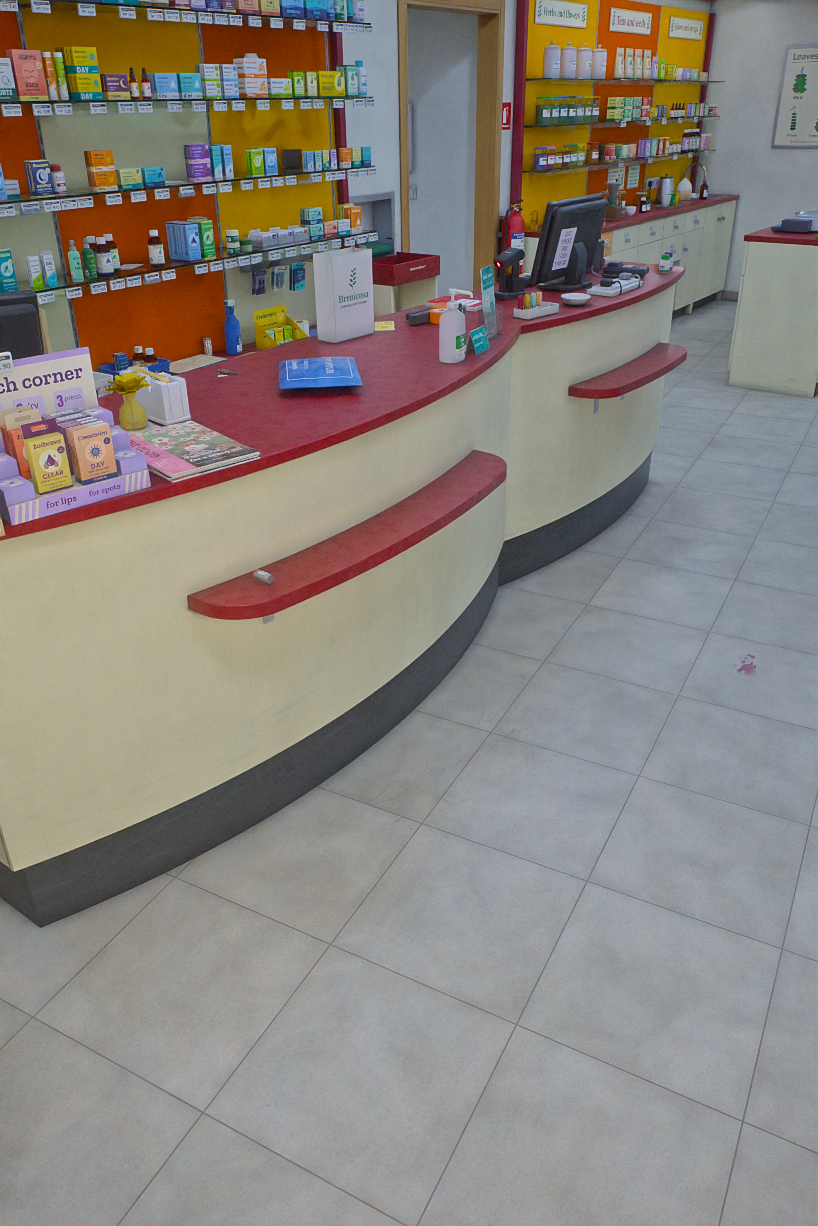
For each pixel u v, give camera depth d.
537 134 6.106
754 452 4.936
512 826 2.428
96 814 2.089
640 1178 1.630
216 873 2.296
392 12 4.747
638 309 3.683
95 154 3.394
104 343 3.913
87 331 3.832
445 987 1.990
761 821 2.429
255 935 2.123
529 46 5.762
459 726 2.819
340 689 2.497
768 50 7.631
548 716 2.857
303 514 2.183
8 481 1.702
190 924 2.154
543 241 3.486
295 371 2.441
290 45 4.280
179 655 2.066
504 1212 1.584
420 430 2.477
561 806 2.493
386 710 2.749
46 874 2.099
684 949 2.068
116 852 2.184
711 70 7.936
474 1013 1.932
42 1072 1.828
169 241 3.896
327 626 2.375
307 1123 1.728
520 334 3.150
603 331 3.496
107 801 2.093
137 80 3.703
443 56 5.848
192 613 2.048
